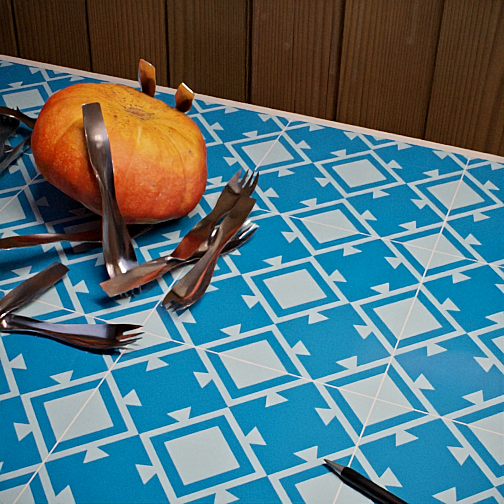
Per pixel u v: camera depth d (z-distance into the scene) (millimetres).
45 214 957
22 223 944
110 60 1305
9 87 1174
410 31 1134
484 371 787
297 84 1228
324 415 745
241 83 1257
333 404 755
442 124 1192
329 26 1165
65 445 715
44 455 707
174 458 708
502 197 995
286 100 1248
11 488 682
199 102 1149
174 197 883
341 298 859
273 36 1199
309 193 995
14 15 1319
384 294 865
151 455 710
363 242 928
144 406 749
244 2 1185
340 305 852
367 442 723
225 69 1252
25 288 848
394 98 1194
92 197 865
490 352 806
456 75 1147
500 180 1022
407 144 1078
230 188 991
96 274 881
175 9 1224
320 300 857
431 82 1166
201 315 838
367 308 849
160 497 678
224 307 847
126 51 1288
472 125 1179
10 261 894
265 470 700
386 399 760
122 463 703
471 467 705
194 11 1217
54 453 709
